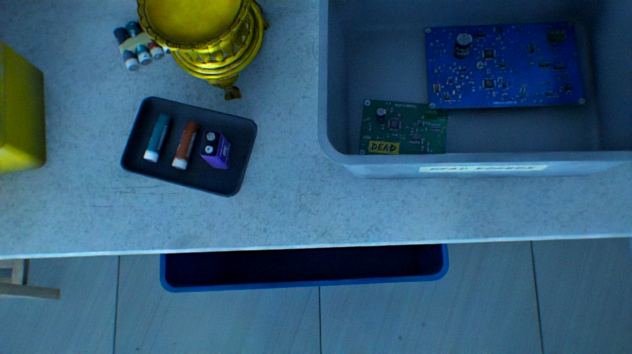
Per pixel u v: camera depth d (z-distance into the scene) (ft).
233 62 1.926
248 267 4.320
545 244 4.157
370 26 2.083
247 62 1.938
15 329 4.405
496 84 1.957
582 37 2.002
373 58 2.064
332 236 1.940
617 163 1.655
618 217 1.862
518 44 2.002
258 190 2.003
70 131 2.128
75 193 2.069
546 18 2.018
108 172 2.075
